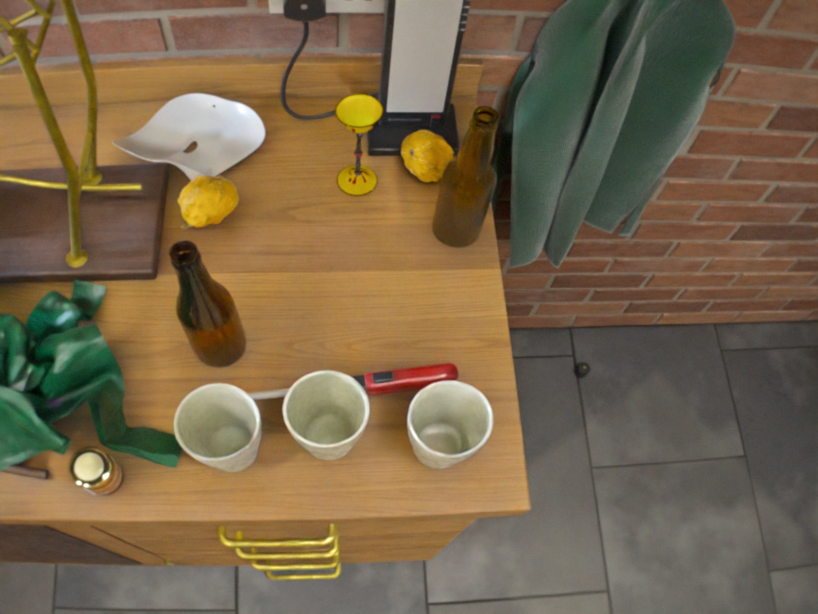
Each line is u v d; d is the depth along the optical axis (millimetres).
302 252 906
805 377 1867
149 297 864
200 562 1388
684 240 1499
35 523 758
